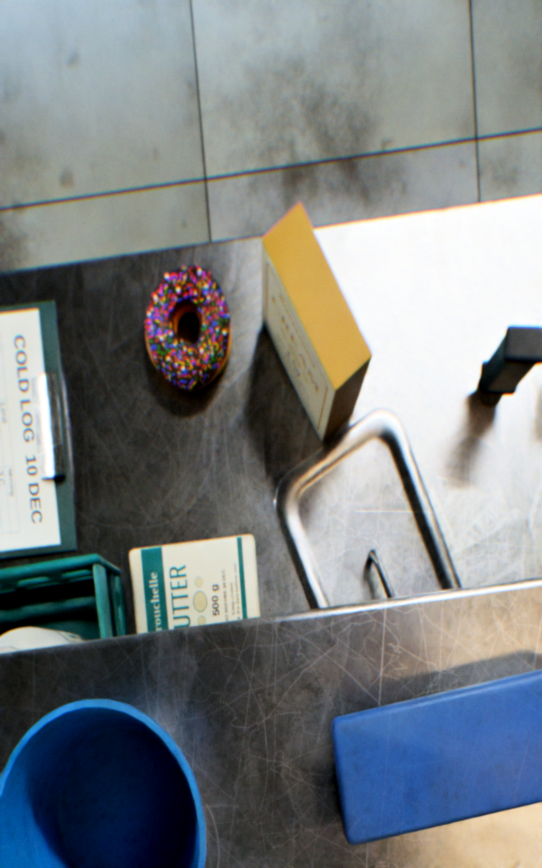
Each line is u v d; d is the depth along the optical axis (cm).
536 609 49.0
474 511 97.6
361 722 45.2
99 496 97.5
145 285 94.6
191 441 96.7
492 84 169.6
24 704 49.7
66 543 97.7
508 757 45.4
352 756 45.4
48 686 49.5
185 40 168.6
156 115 170.3
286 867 50.9
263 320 93.8
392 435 96.1
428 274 94.4
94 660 49.3
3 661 49.3
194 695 49.6
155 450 96.8
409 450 96.3
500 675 49.4
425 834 50.6
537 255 94.2
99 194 172.2
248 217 172.6
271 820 50.5
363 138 170.8
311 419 95.5
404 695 49.6
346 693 49.6
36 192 172.1
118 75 169.4
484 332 95.2
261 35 168.5
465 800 45.7
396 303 94.8
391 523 97.6
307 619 49.0
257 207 172.4
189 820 50.3
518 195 172.1
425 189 172.0
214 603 95.7
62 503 97.1
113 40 168.6
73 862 50.5
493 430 96.5
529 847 50.7
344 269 94.4
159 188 172.0
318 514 97.5
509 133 170.8
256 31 168.4
